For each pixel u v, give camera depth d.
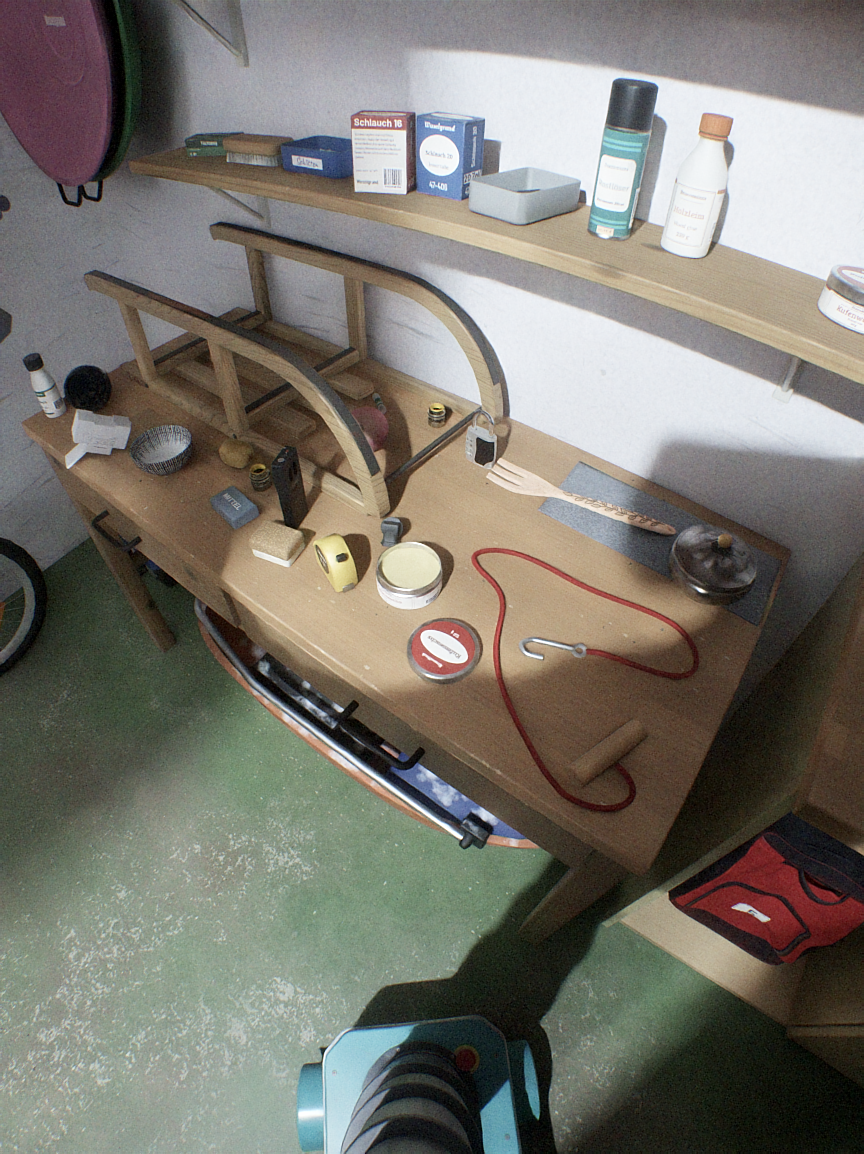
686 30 0.543
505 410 1.074
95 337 1.600
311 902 1.233
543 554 0.844
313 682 0.838
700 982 1.133
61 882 1.212
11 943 1.117
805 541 0.860
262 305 1.205
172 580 1.775
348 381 1.082
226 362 0.870
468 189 0.719
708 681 0.714
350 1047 0.884
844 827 0.501
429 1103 0.483
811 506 0.819
